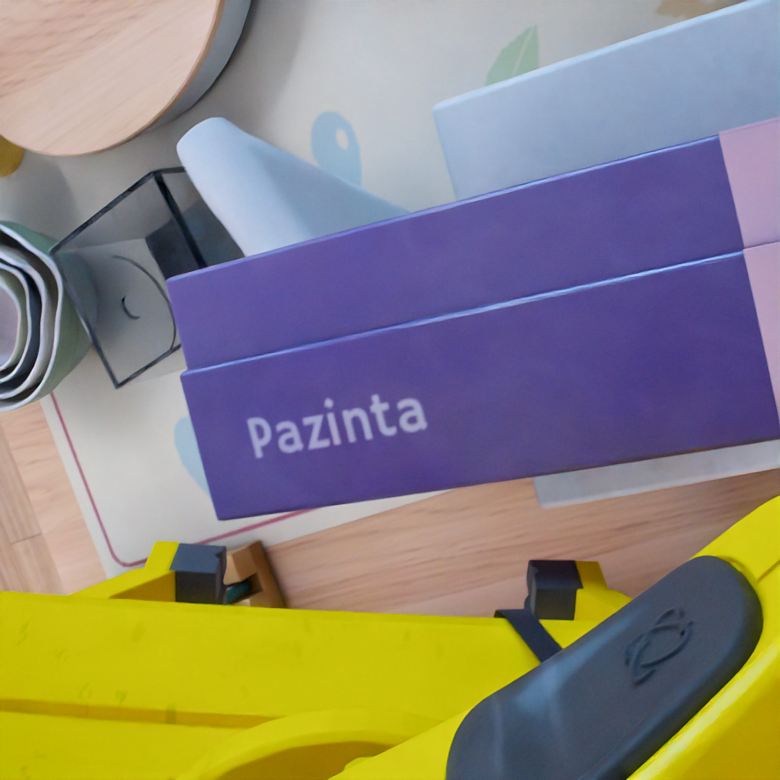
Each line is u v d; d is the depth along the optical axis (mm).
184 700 191
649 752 95
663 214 229
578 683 110
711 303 227
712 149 223
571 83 405
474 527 635
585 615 255
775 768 93
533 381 245
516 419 248
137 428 721
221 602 270
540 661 199
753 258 221
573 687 110
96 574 757
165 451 714
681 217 228
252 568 683
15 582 1907
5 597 220
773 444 397
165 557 262
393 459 262
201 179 403
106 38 625
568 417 243
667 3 543
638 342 234
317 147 635
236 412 278
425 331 254
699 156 224
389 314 258
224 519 286
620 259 234
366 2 608
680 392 232
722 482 572
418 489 261
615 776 95
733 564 110
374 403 262
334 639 212
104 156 696
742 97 381
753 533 110
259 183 399
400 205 620
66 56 639
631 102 398
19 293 663
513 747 107
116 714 189
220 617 217
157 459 718
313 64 627
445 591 649
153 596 251
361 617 221
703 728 93
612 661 109
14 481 1866
